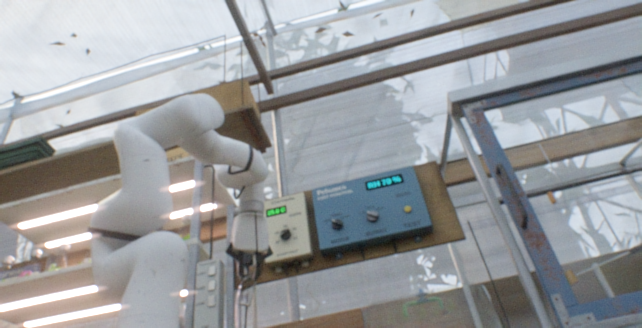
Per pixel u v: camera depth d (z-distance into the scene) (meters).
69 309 1.898
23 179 2.278
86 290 1.741
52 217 2.015
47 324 1.994
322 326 1.793
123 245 0.830
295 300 1.938
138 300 0.689
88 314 1.956
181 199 2.058
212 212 1.698
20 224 2.029
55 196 1.934
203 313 1.429
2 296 1.745
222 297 1.482
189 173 1.924
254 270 1.230
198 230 1.644
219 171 1.249
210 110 0.984
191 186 1.994
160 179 0.822
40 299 1.760
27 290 1.730
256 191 1.286
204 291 1.475
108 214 0.802
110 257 0.779
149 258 0.726
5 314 1.870
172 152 2.047
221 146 1.132
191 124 0.901
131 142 0.838
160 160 0.845
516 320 1.640
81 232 2.165
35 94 3.336
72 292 1.742
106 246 0.808
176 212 2.104
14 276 2.297
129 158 0.825
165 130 0.904
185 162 1.867
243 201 1.273
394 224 1.439
